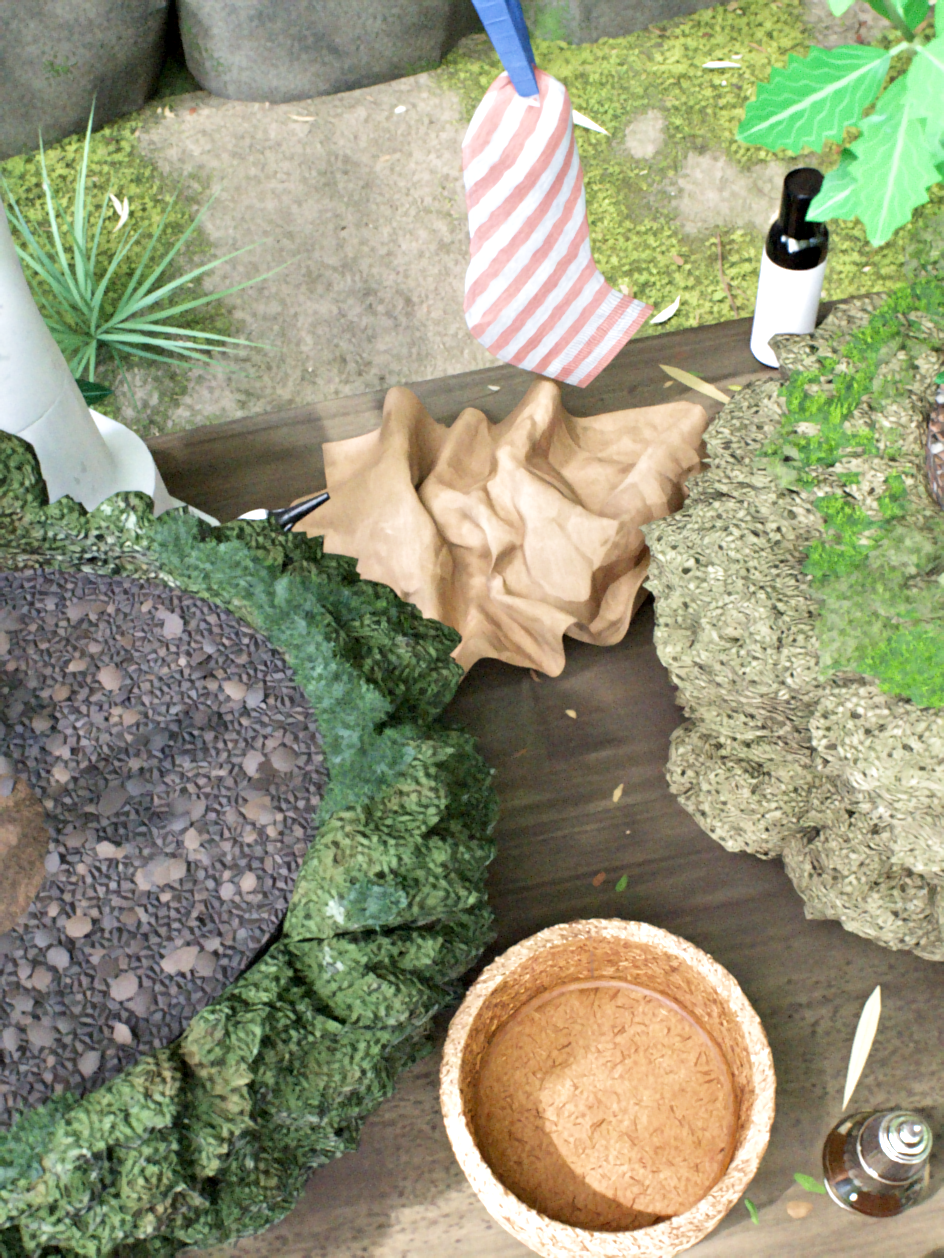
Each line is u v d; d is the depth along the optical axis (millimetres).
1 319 644
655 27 1516
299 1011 485
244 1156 514
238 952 493
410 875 490
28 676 562
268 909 501
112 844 519
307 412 916
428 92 1510
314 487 882
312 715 542
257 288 1510
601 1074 662
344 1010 495
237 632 563
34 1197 443
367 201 1509
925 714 535
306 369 1512
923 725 532
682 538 615
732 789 676
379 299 1511
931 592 520
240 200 1508
